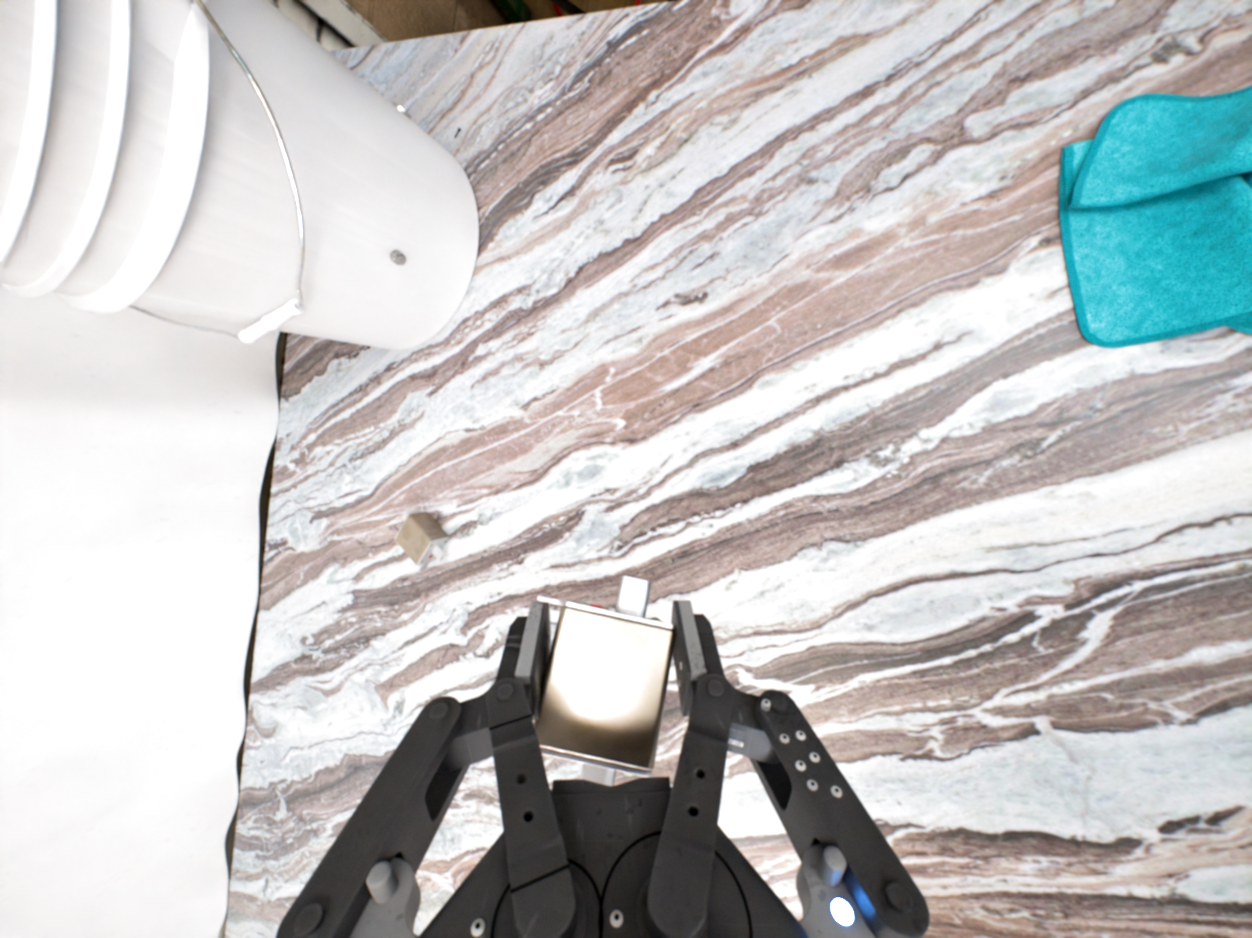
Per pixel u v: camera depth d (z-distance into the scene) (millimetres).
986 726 366
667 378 460
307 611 717
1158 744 325
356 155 396
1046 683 349
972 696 369
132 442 587
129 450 589
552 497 522
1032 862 358
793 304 409
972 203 353
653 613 478
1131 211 316
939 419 369
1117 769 335
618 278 476
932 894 387
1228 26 295
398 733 646
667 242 453
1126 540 327
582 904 97
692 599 460
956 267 359
